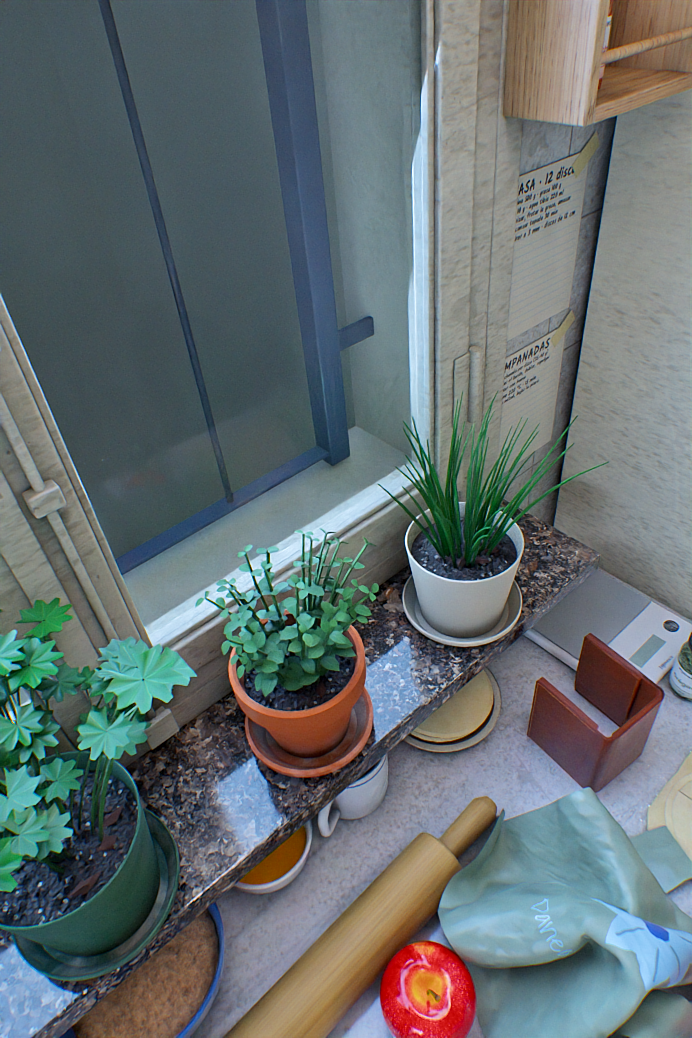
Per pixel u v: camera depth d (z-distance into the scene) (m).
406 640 0.692
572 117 0.497
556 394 0.826
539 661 0.833
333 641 0.503
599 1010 0.499
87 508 0.455
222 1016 0.588
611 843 0.593
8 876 0.309
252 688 0.556
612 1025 0.490
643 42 0.498
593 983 0.522
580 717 0.657
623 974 0.494
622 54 0.487
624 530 0.884
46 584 0.449
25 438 0.397
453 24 0.457
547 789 0.714
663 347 0.715
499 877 0.649
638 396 0.768
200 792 0.589
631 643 0.822
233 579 0.506
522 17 0.488
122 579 0.504
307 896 0.655
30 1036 0.466
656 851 0.651
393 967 0.552
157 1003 0.561
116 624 0.512
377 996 0.590
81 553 0.461
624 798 0.700
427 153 0.505
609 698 0.741
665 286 0.681
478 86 0.507
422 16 0.451
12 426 0.379
